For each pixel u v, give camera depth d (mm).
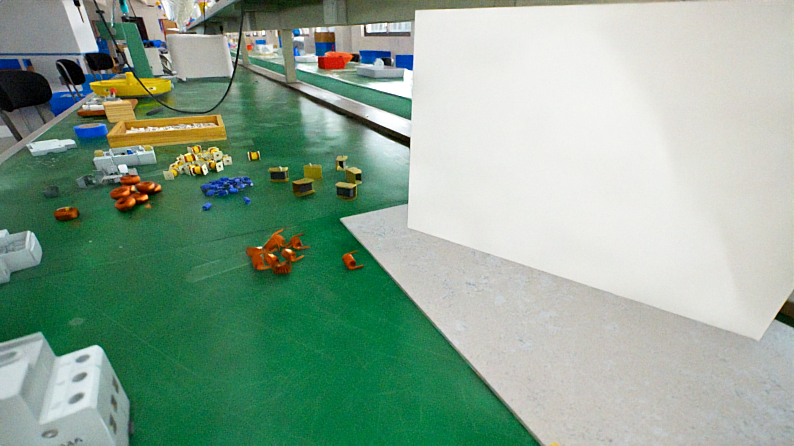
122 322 265
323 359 237
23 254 320
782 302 237
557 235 306
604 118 254
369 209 447
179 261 338
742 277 244
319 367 231
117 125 722
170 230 391
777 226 224
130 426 192
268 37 15445
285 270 318
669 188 249
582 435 190
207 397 211
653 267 273
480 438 191
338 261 341
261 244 368
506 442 189
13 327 259
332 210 443
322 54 9076
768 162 216
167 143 697
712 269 252
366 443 188
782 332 261
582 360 235
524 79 274
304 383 220
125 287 302
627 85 240
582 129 265
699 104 223
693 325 266
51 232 384
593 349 244
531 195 306
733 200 232
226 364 232
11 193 476
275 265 320
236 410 204
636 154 252
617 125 252
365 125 884
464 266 332
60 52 4839
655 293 280
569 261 309
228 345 246
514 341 249
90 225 399
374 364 234
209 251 354
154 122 779
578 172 278
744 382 222
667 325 266
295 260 340
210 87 1509
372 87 1588
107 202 455
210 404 207
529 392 213
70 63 2489
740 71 208
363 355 240
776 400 211
